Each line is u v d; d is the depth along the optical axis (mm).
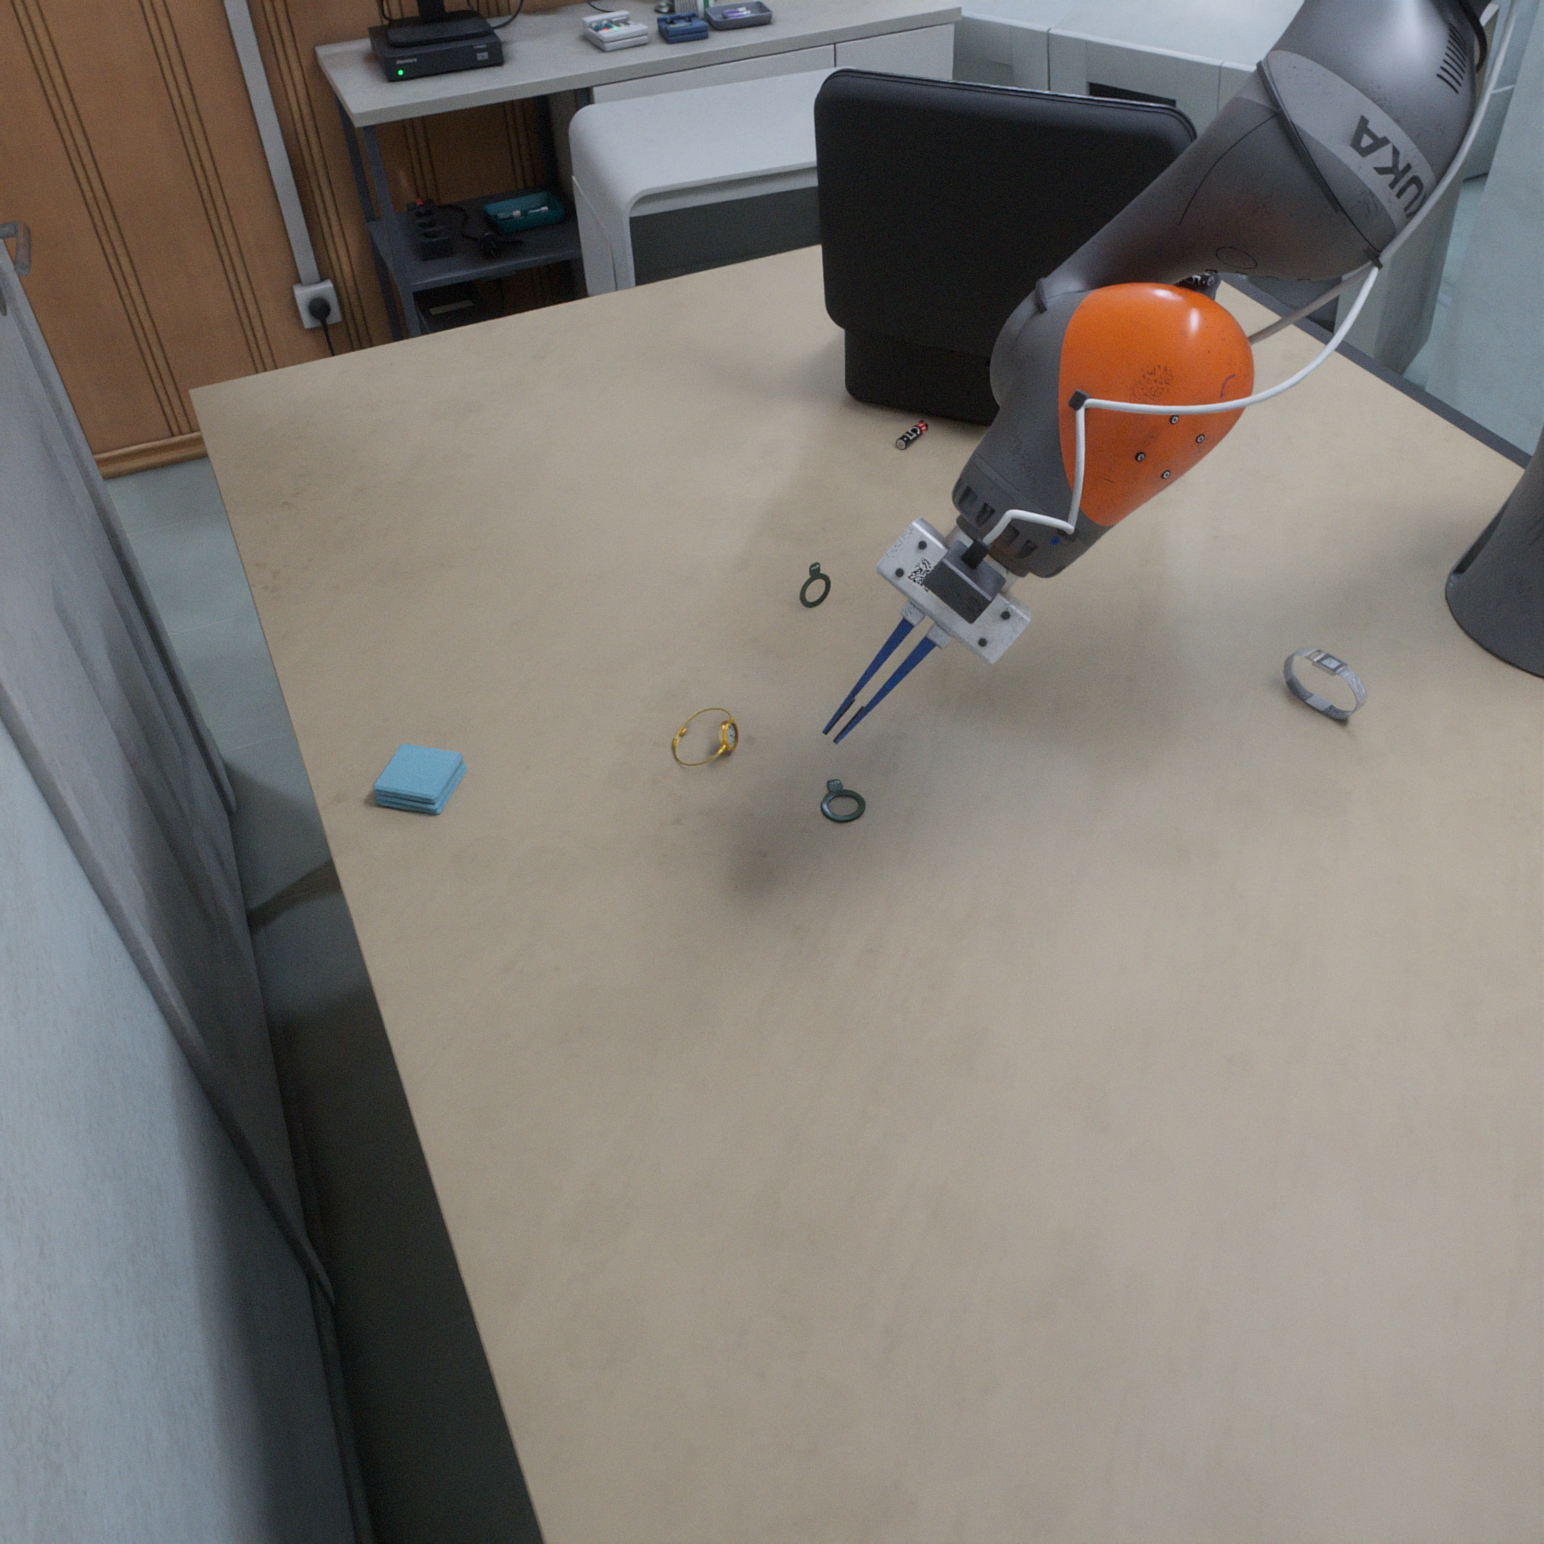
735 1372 878
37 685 1285
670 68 2741
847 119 1437
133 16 2713
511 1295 920
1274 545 1479
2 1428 692
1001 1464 833
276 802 2447
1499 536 1334
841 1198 961
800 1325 898
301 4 2807
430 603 1464
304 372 1834
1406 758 1244
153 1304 1023
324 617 1454
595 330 1887
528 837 1217
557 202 3036
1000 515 949
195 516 3106
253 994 2053
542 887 1175
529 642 1411
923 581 915
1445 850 1165
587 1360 887
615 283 2254
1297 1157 970
